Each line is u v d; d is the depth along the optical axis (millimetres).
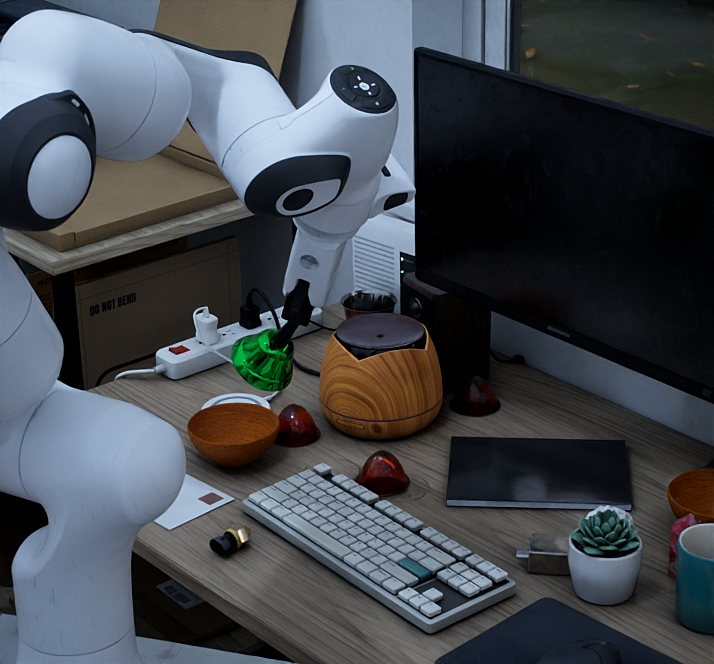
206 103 1779
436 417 2485
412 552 2108
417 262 2427
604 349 2198
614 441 2389
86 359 2830
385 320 2473
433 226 2382
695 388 2100
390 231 2621
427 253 2408
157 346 2916
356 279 2700
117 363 2873
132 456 1577
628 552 2056
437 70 2289
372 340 2422
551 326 2259
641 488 2295
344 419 2411
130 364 2825
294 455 2392
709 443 2423
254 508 2230
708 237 2021
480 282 2342
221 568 2138
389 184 1892
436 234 2382
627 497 2253
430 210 2378
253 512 2232
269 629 2025
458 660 1954
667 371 2127
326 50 2814
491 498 2257
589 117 2109
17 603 1703
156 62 1549
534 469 2323
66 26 1477
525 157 2211
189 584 2137
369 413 2392
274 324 2698
